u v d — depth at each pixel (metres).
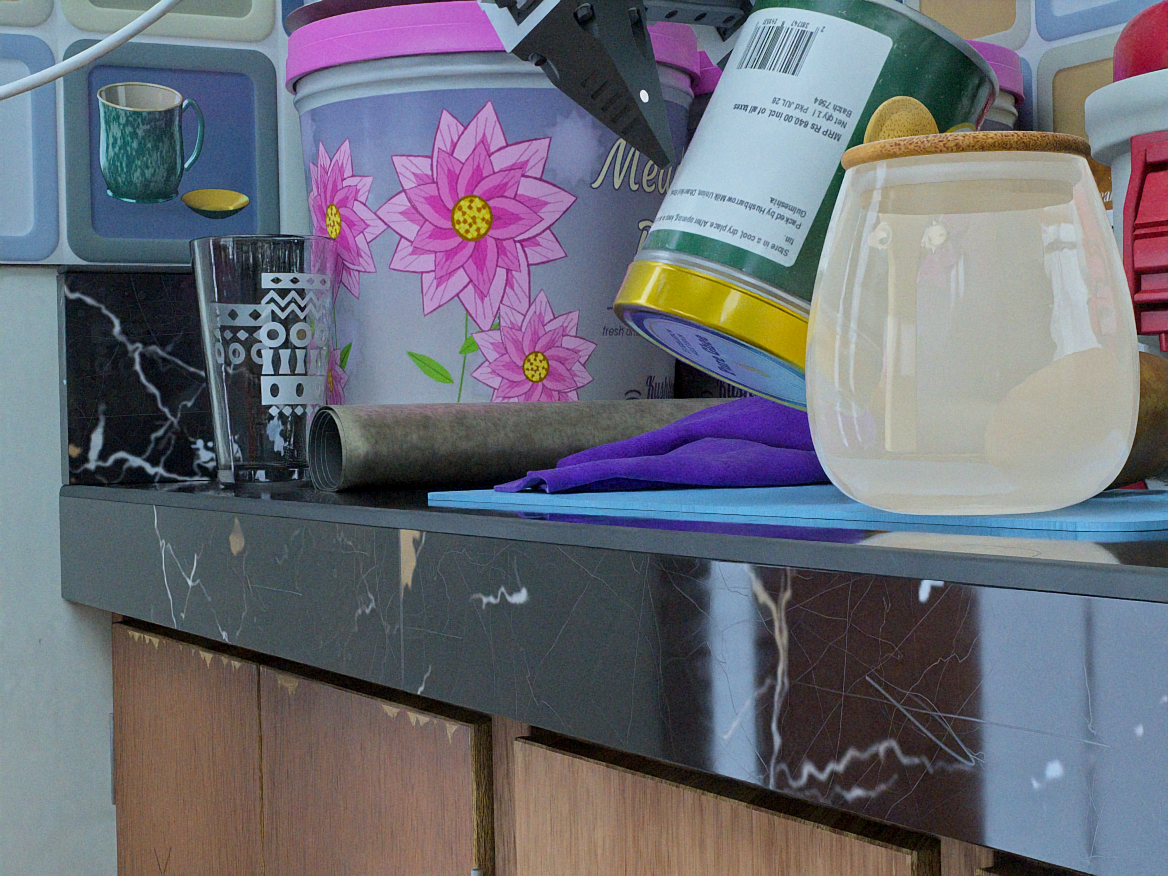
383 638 0.884
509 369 1.238
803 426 1.015
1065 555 0.530
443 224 1.233
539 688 0.755
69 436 1.353
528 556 0.760
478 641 0.800
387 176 1.243
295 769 1.057
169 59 1.400
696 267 0.764
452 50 1.216
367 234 1.256
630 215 1.264
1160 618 0.475
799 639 0.606
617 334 1.264
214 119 1.416
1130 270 0.976
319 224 1.298
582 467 0.937
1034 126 1.513
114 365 1.367
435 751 0.901
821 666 0.596
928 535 0.624
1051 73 1.493
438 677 0.834
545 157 1.232
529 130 1.228
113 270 1.367
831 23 0.771
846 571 0.585
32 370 1.363
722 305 0.755
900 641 0.563
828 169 0.761
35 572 1.364
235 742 1.140
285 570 0.989
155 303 1.380
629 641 0.695
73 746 1.376
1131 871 0.486
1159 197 0.965
